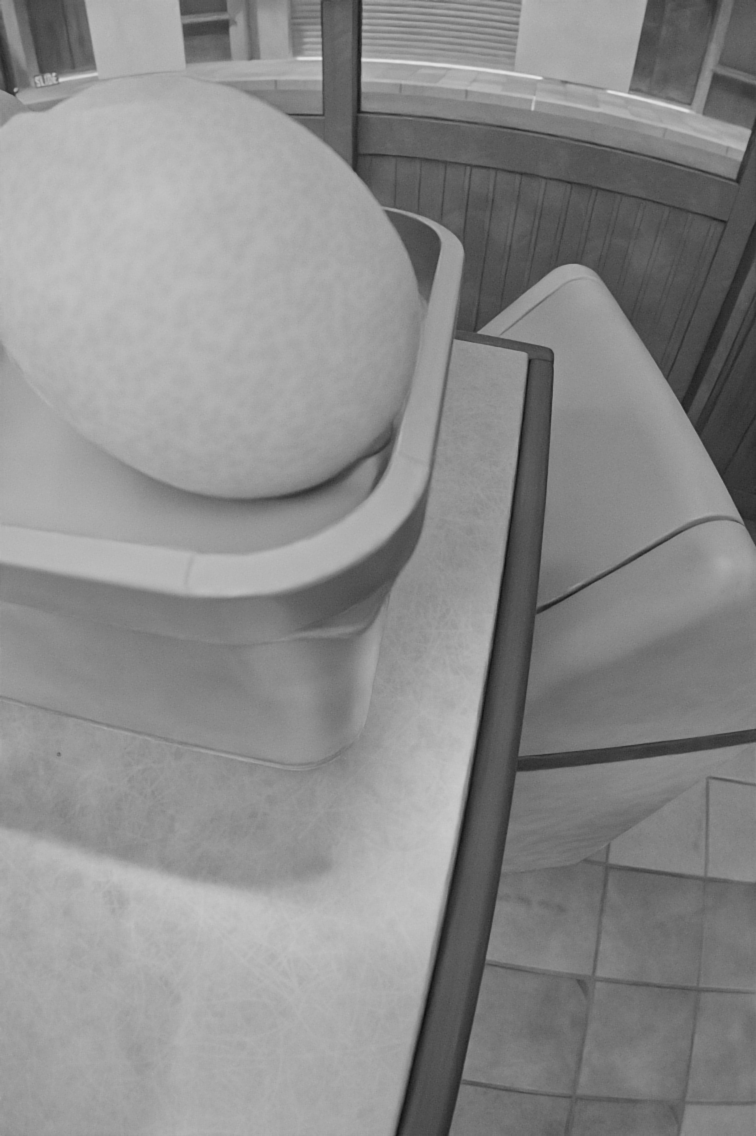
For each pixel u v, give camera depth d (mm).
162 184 52
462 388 240
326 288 64
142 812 144
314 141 64
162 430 69
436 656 171
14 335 61
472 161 1010
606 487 359
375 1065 113
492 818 147
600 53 790
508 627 178
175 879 135
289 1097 108
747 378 1158
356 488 104
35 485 104
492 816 147
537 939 922
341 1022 119
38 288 56
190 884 135
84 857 136
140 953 125
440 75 4726
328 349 67
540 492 210
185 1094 107
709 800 1054
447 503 204
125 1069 109
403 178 1078
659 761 512
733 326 1079
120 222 52
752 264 962
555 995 868
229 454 73
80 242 53
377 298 70
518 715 163
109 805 144
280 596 73
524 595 185
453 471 212
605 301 428
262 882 136
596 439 377
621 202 1007
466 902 135
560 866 974
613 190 984
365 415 78
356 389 73
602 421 378
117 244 53
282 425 72
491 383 242
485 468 214
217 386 65
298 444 75
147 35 857
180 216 54
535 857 864
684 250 1046
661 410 353
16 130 54
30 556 74
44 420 115
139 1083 108
